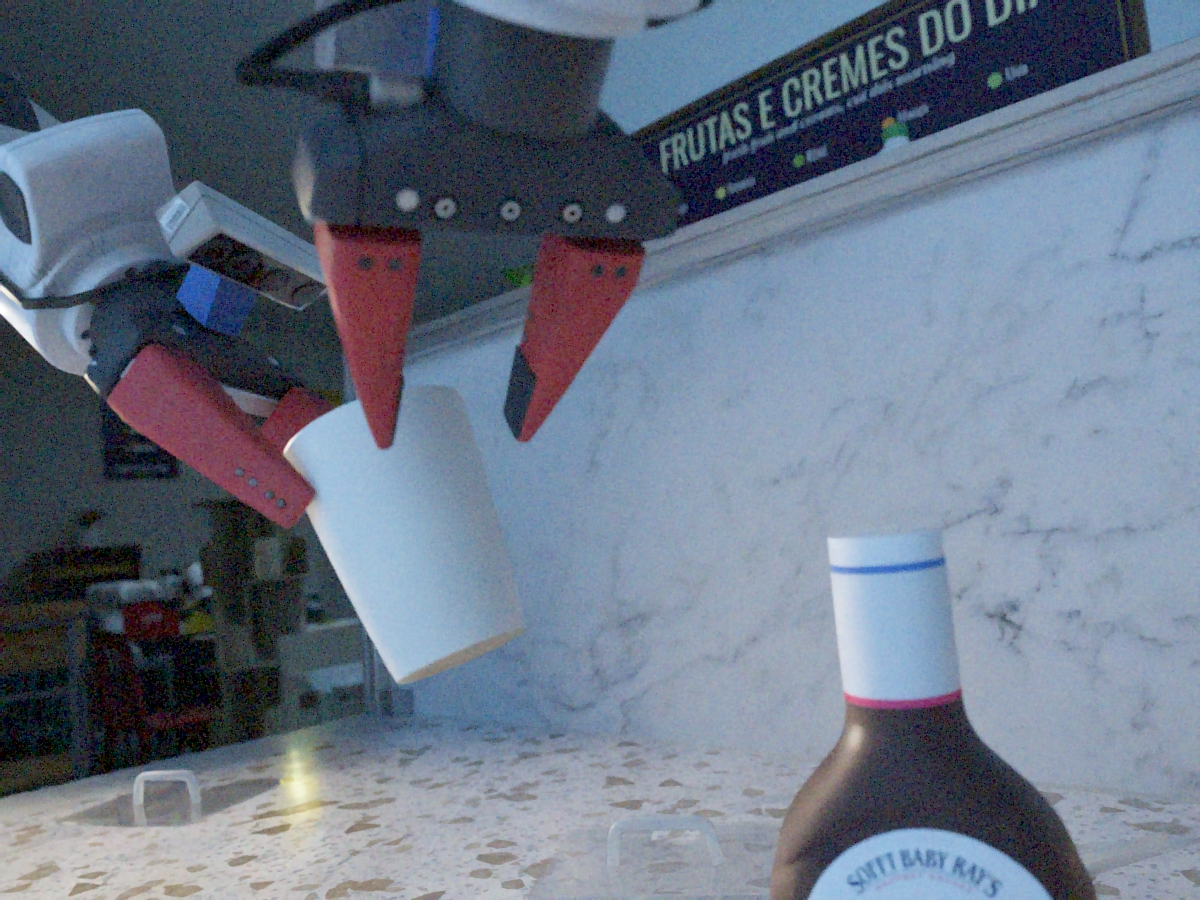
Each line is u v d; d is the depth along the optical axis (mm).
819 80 1913
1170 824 682
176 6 2742
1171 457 749
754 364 1024
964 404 864
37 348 430
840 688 951
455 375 1390
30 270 404
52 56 2942
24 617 2832
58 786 1160
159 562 5936
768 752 1006
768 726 1011
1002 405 841
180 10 2763
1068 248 803
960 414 867
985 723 850
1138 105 731
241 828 893
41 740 5246
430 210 267
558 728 1236
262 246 413
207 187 395
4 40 2833
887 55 1804
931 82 1741
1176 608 746
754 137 2029
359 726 1383
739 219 991
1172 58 715
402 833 831
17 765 3074
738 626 1038
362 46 292
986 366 850
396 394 313
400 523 357
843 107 1873
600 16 235
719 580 1056
